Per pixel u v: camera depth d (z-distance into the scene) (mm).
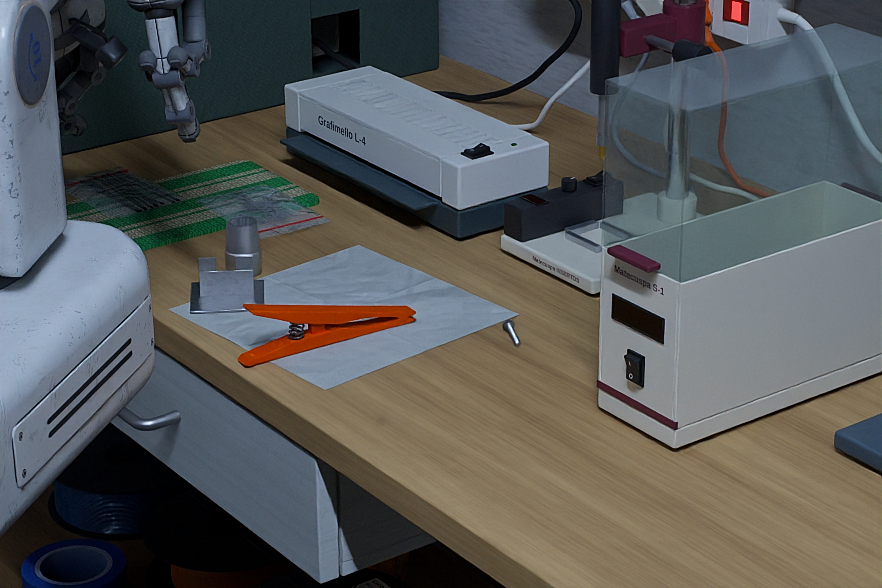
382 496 1493
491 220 1871
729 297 1481
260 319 1714
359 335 1681
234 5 2128
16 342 1154
